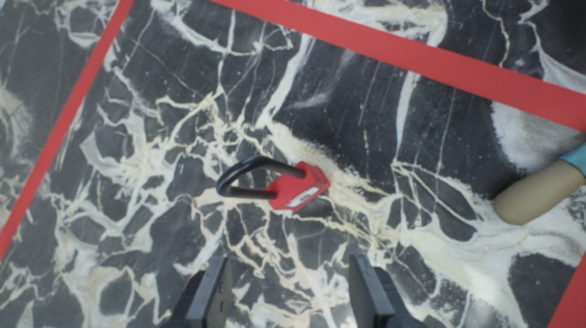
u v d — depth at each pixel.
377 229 0.246
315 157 0.273
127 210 0.338
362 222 0.251
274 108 0.295
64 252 0.360
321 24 0.292
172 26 0.359
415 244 0.235
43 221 0.381
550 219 0.209
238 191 0.173
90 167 0.368
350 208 0.256
